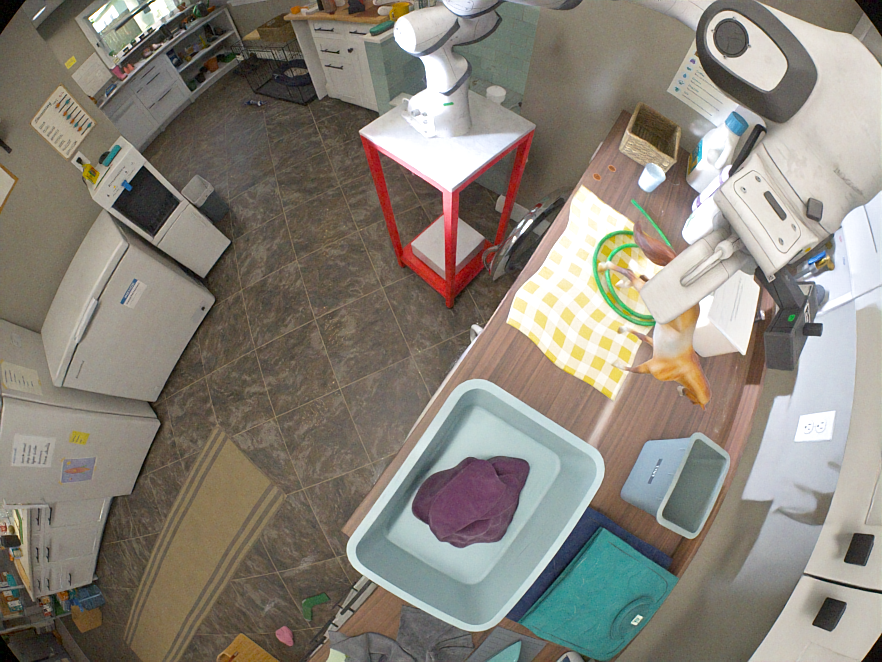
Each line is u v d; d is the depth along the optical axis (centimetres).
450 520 49.4
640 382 61.6
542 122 112.9
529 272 68.1
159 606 119.9
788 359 13.8
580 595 41.6
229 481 149.2
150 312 128.4
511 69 162.5
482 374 63.0
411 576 46.6
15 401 49.6
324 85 214.3
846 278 35.4
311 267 180.0
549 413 60.8
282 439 156.0
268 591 132.5
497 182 180.1
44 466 66.5
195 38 207.6
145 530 137.3
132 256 103.1
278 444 155.3
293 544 141.2
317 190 194.6
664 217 72.0
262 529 142.5
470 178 81.2
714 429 57.9
